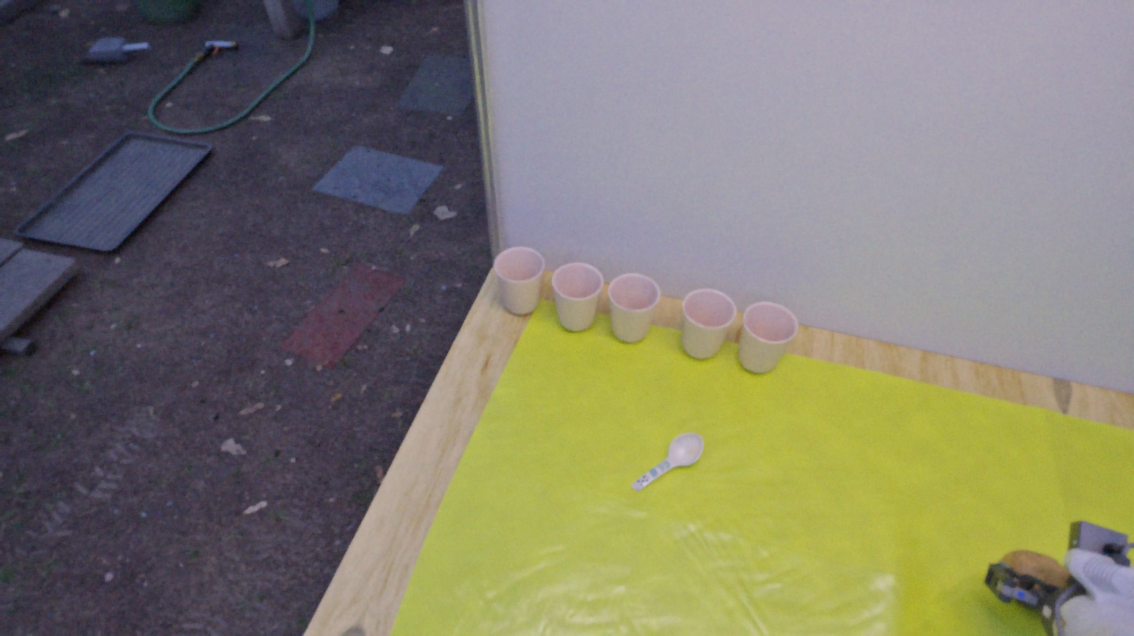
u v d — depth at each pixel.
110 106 2.796
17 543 1.621
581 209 1.079
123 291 2.139
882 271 1.005
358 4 3.409
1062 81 0.753
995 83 0.772
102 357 1.973
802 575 0.861
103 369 1.945
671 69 0.864
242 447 1.786
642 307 1.097
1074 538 0.727
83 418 1.841
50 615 1.513
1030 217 0.879
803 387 1.048
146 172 2.517
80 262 2.219
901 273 0.999
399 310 2.100
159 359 1.970
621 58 0.872
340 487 1.714
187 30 3.210
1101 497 0.937
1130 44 0.711
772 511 0.916
